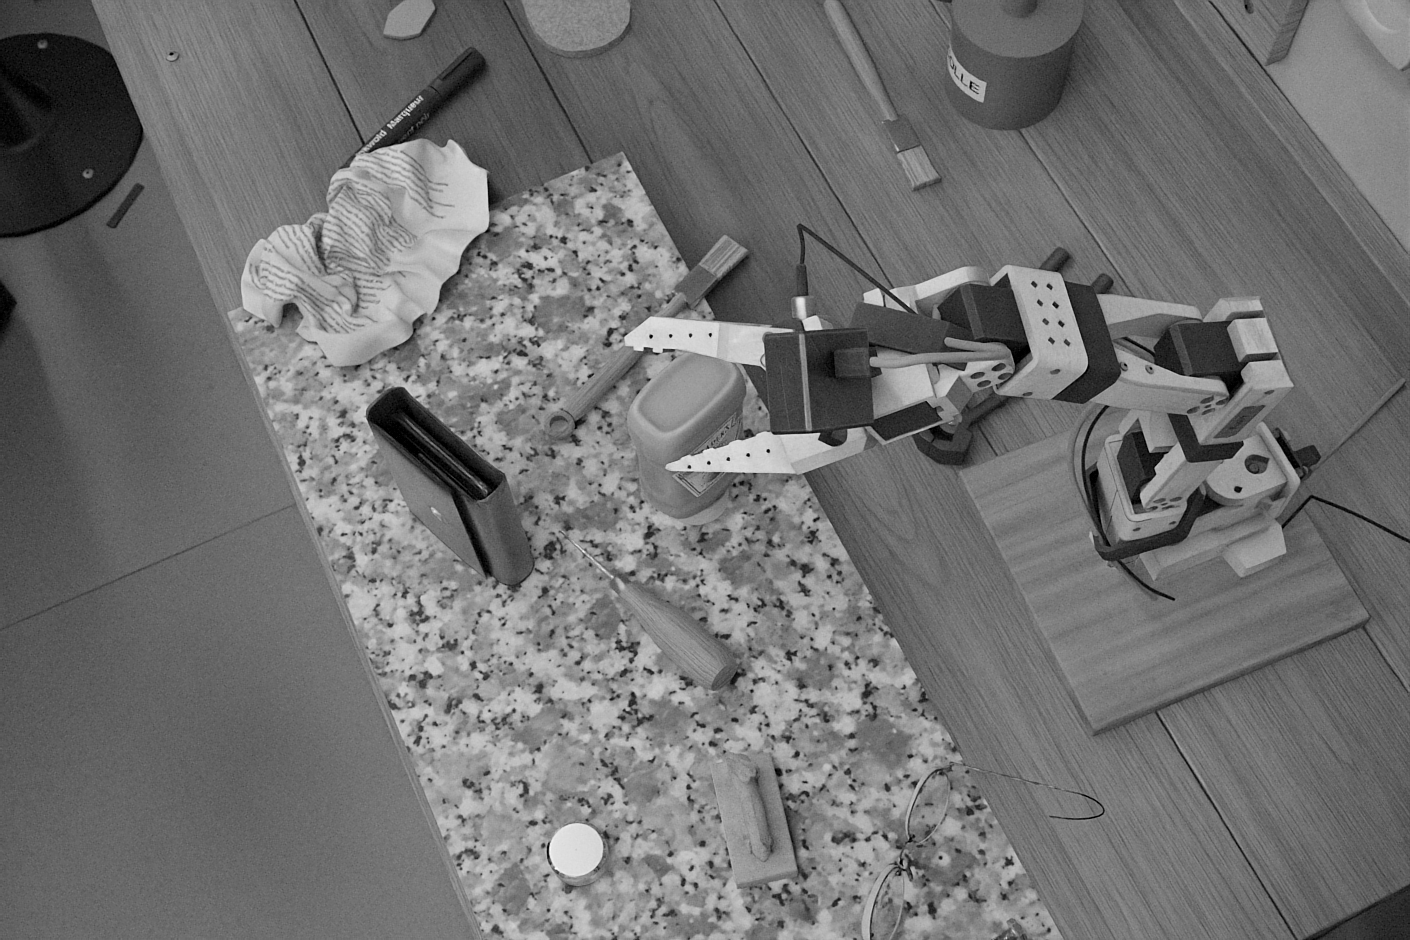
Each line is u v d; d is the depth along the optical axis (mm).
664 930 994
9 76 2283
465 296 1184
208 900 1920
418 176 1202
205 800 1969
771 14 1279
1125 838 1006
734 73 1257
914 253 1184
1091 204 1195
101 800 1975
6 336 2248
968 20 1163
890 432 787
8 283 2284
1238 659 1033
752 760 1018
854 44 1245
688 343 812
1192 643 1039
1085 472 1008
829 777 1028
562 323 1171
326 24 1295
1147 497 937
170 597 2079
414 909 1905
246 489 2137
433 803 1032
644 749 1041
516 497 1117
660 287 1180
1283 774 1018
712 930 993
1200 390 823
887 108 1225
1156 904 989
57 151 2332
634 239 1197
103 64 2412
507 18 1289
